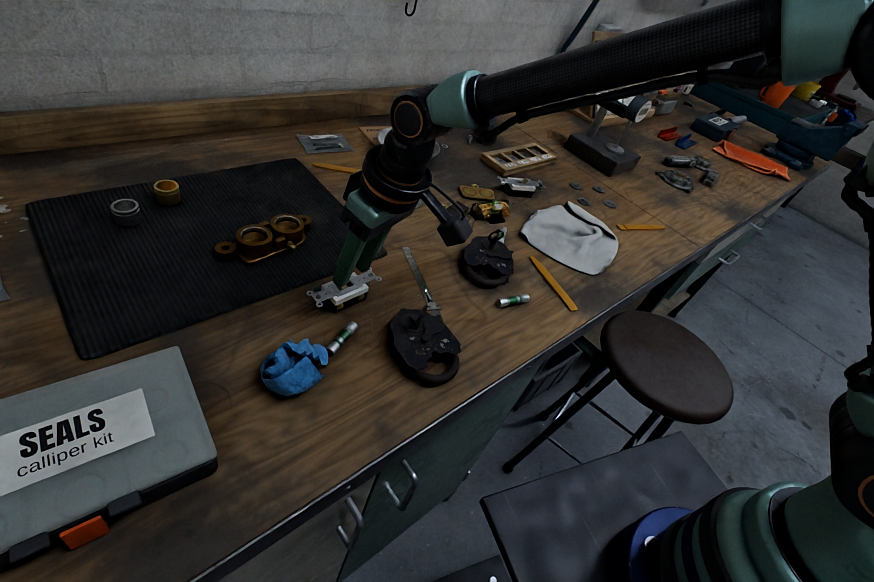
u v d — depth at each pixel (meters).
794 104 2.041
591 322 0.695
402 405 0.509
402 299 0.634
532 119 1.276
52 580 0.336
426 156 0.418
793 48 0.219
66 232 0.582
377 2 0.905
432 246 0.739
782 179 1.374
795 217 3.509
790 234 3.253
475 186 0.907
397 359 0.551
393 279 0.660
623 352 1.048
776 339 2.273
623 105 1.084
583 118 1.372
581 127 1.318
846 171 3.334
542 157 1.055
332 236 0.695
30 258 0.544
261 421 0.460
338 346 0.537
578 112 1.379
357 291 0.591
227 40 0.778
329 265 0.646
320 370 0.519
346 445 0.461
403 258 0.700
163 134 0.792
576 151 1.148
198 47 0.757
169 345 0.500
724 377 1.062
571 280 0.755
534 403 1.649
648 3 1.511
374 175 0.416
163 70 0.746
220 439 0.438
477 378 0.561
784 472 1.671
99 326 0.494
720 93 1.933
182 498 0.394
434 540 1.236
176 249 0.603
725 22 0.238
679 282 1.406
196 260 0.596
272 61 0.849
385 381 0.528
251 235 0.632
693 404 0.976
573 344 1.639
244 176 0.759
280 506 0.406
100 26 0.659
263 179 0.765
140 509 0.381
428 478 0.866
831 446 0.304
